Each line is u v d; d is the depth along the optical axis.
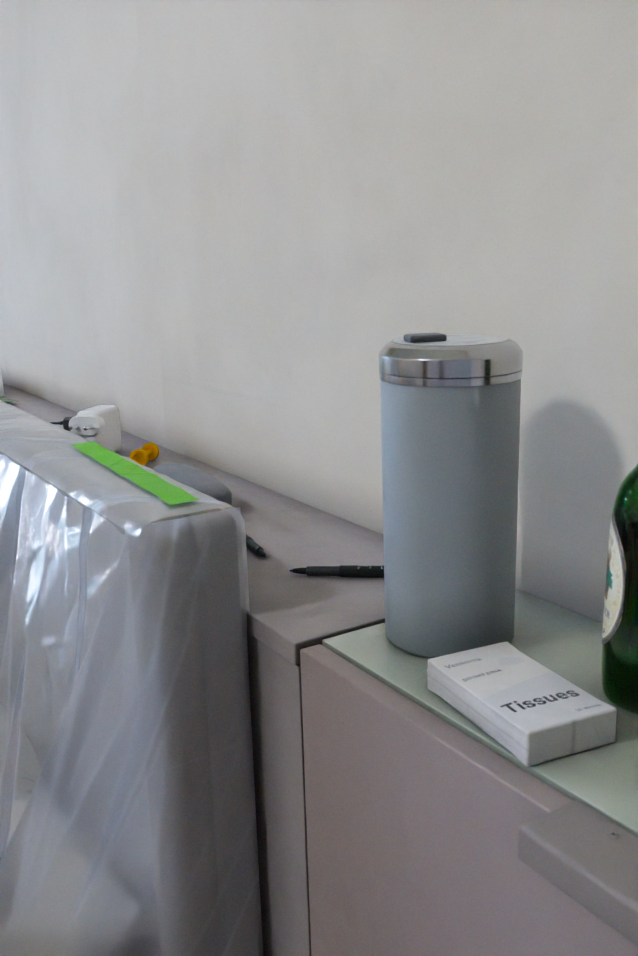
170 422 1.374
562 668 0.641
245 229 1.097
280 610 0.759
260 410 1.133
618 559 0.558
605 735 0.540
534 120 0.700
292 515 1.027
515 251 0.737
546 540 0.756
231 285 1.148
